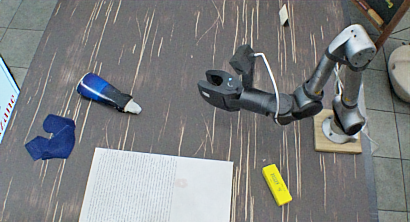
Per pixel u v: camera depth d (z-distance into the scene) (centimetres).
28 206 110.8
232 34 149.5
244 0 159.9
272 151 124.1
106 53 142.3
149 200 114.0
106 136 124.5
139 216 111.3
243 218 112.3
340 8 160.6
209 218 111.9
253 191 116.8
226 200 115.0
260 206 114.4
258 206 114.3
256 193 116.5
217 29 150.5
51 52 141.8
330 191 117.5
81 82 129.4
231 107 112.9
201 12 155.1
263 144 125.3
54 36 146.0
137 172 118.5
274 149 124.5
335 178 119.8
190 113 130.3
